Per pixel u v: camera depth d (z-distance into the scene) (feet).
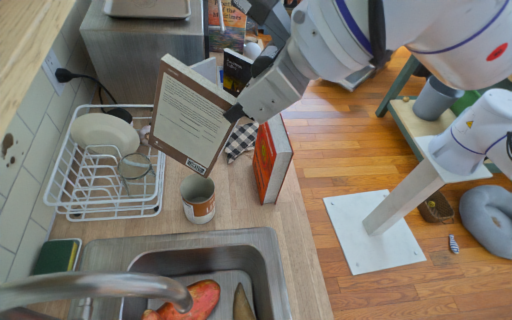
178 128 1.629
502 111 2.870
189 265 2.286
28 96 1.833
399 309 4.771
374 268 5.111
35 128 1.894
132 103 2.750
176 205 2.238
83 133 2.027
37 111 1.924
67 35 2.389
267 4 0.927
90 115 1.963
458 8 0.717
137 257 1.963
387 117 7.789
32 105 1.871
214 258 2.244
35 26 0.702
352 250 5.273
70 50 2.432
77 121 1.986
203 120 1.500
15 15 0.712
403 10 0.717
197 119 1.512
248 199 2.345
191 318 2.034
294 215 2.304
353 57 0.862
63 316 1.708
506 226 5.867
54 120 2.134
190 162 1.837
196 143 1.667
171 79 1.374
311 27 0.851
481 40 0.844
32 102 1.873
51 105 2.101
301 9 0.879
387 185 6.351
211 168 1.796
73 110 2.444
